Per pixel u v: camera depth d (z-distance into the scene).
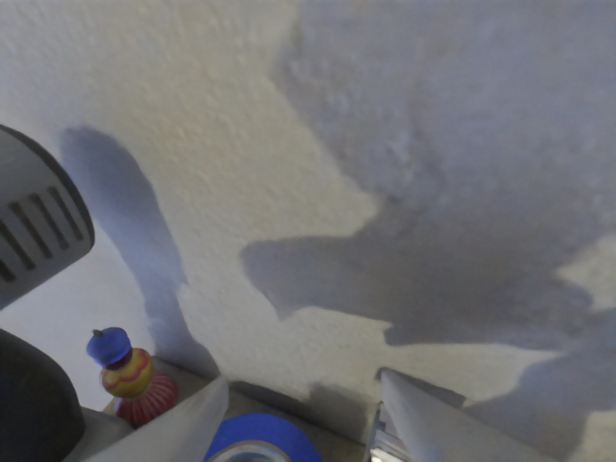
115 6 0.090
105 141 0.126
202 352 0.224
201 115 0.102
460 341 0.123
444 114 0.076
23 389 0.107
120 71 0.103
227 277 0.154
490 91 0.070
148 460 0.059
